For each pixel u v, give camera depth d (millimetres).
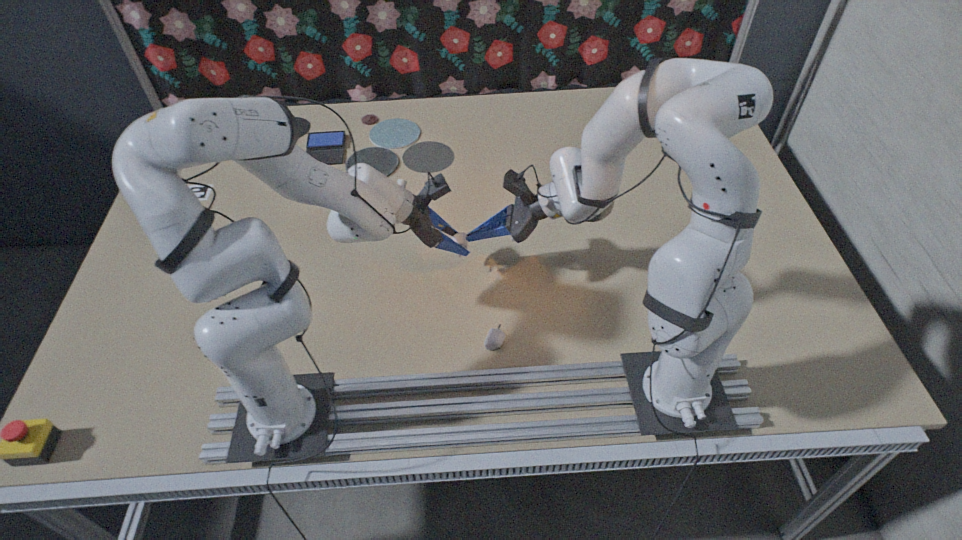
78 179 2301
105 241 1522
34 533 1769
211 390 1224
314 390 1174
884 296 1640
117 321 1351
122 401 1214
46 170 2266
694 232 841
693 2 1748
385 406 1152
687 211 1527
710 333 883
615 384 1203
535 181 1624
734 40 1826
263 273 904
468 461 1109
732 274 844
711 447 1113
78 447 1151
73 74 1974
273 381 997
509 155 1703
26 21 1842
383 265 1438
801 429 1128
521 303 1347
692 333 860
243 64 1803
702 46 1850
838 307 1312
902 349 1578
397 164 1684
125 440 1157
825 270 1383
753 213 808
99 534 1403
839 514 1730
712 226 822
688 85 874
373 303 1361
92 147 2191
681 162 785
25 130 2133
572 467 1121
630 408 1167
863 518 1721
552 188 1208
